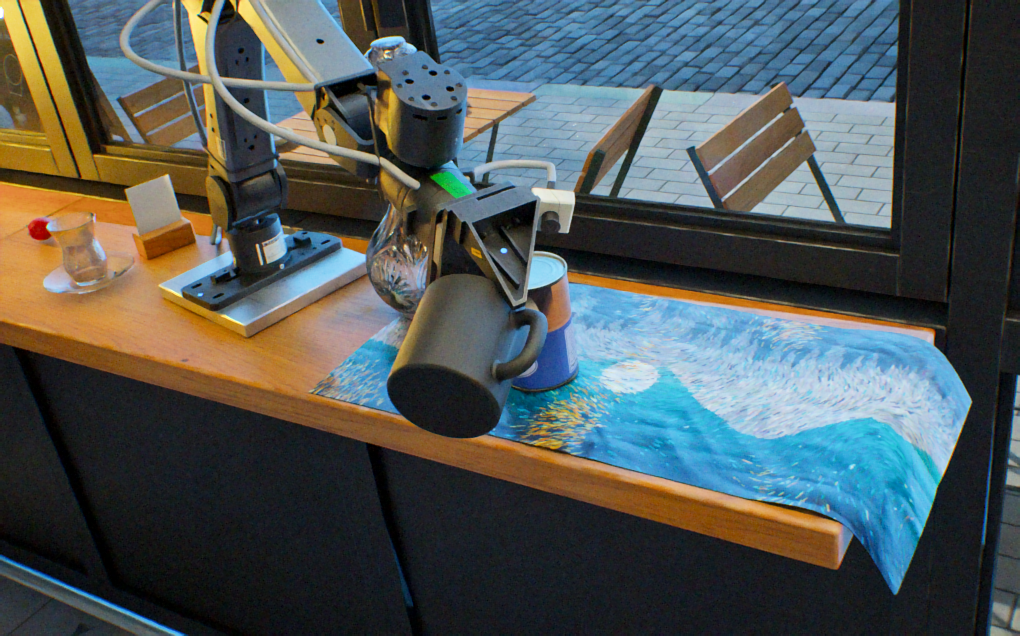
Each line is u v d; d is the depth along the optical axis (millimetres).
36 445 2190
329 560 1867
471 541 1635
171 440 1943
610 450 948
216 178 1217
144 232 1437
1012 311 1026
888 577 842
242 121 1157
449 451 1015
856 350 1030
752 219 1123
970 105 939
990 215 976
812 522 839
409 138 851
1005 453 1105
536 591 1613
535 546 1563
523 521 1549
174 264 1412
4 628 2414
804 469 887
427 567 1727
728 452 926
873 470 885
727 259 1143
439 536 1670
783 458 906
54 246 1517
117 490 2144
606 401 1015
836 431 924
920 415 959
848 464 886
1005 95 920
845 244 1076
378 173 939
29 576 2099
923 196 1002
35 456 2259
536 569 1587
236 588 2088
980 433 1088
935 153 977
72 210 1631
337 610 1935
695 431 957
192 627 2229
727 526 881
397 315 1215
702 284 1188
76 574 2399
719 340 1082
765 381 1010
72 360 1294
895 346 1025
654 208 1177
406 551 1735
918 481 917
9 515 2476
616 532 1461
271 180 1234
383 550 1735
